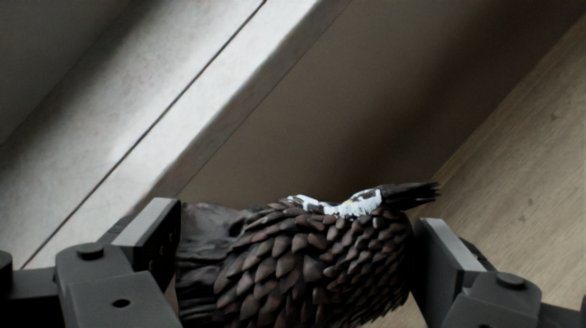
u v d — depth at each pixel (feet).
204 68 0.966
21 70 1.080
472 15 1.500
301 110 1.238
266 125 1.185
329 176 1.517
